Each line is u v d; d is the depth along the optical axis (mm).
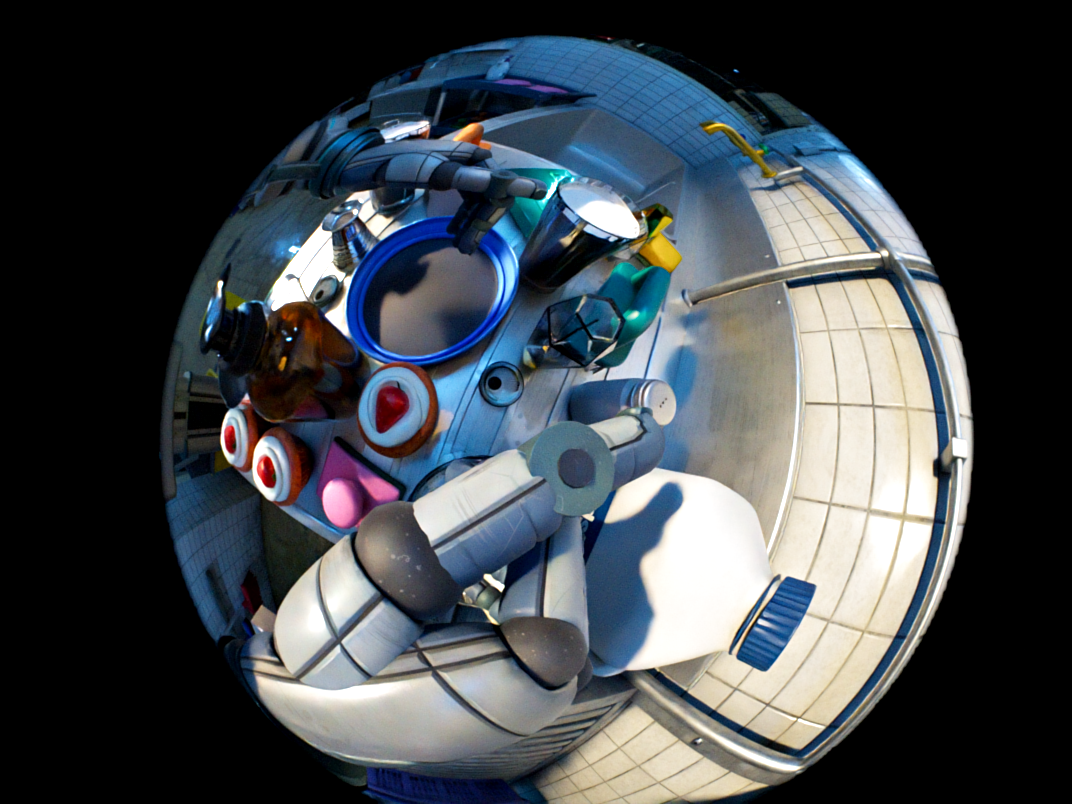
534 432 273
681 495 99
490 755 103
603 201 147
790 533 156
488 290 231
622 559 107
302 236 372
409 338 201
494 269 230
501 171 74
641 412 62
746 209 249
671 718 119
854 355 113
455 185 73
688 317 365
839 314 126
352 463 172
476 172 69
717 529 85
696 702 124
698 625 74
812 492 148
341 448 167
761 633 51
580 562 53
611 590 103
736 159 272
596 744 152
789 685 58
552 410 277
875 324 74
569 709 138
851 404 119
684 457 294
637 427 57
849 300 105
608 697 159
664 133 338
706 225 369
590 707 150
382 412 142
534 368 235
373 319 180
